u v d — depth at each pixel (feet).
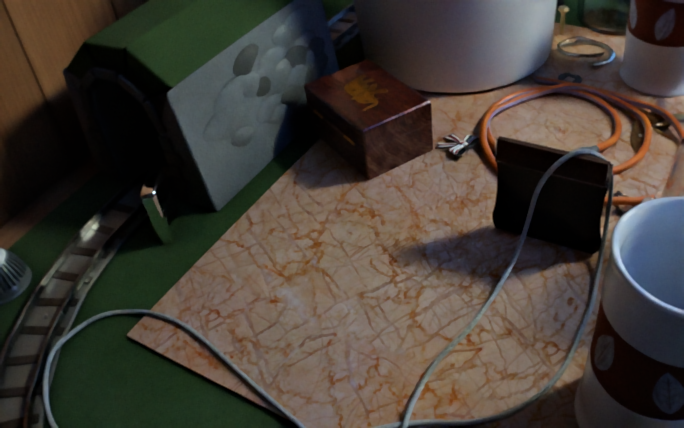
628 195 1.746
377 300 1.583
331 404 1.389
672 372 0.976
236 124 1.886
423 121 1.888
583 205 1.509
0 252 1.717
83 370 1.538
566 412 1.307
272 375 1.460
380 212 1.807
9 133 1.940
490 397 1.356
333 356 1.479
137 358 1.548
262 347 1.520
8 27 1.817
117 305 1.682
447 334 1.486
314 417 1.371
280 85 2.004
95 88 1.839
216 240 1.817
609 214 1.541
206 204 1.902
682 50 1.942
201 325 1.588
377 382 1.416
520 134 1.994
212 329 1.575
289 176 1.970
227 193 1.922
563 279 1.561
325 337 1.520
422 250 1.685
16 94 1.918
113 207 1.957
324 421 1.361
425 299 1.568
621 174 1.811
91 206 2.003
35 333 1.620
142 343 1.568
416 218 1.774
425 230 1.736
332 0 2.897
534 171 1.513
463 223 1.739
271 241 1.774
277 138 2.057
